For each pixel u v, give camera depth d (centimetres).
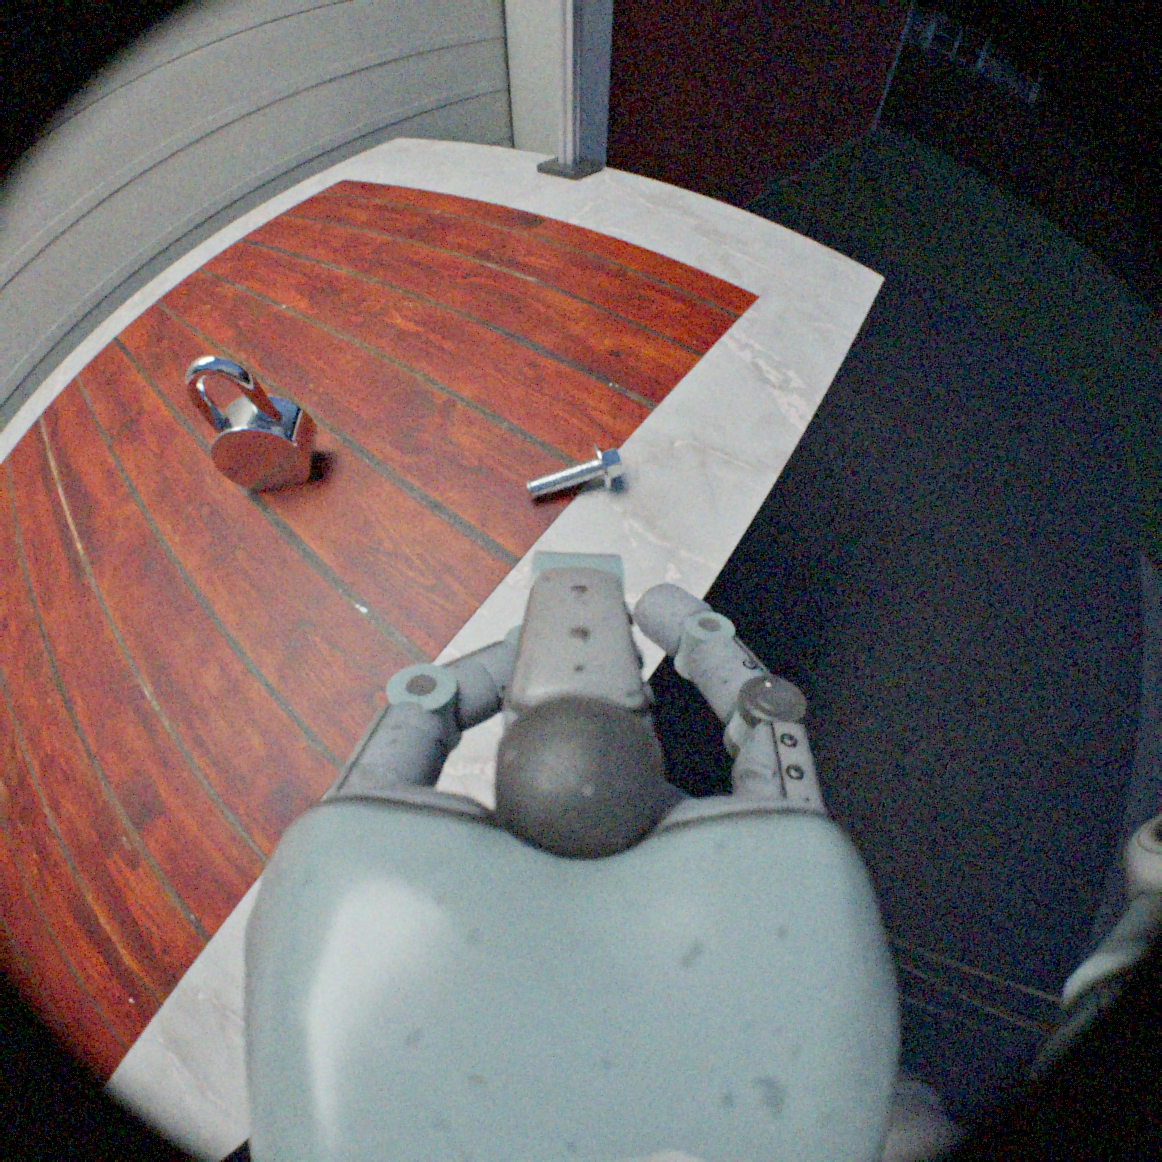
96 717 19.8
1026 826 77.8
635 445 27.1
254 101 38.1
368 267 36.2
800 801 6.7
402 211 41.3
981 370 145.2
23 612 22.4
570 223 38.6
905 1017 62.1
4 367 31.0
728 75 97.6
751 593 104.8
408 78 53.5
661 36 68.2
